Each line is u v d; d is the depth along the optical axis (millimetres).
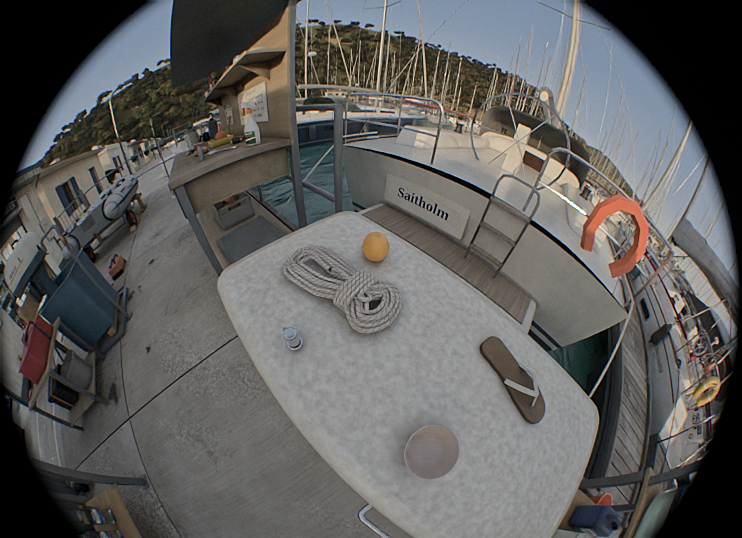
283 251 603
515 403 356
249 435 757
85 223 902
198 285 1262
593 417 304
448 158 1768
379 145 1921
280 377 384
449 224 1723
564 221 1283
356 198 2591
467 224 1619
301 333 445
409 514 237
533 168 2751
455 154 1987
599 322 989
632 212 440
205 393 837
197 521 394
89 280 622
